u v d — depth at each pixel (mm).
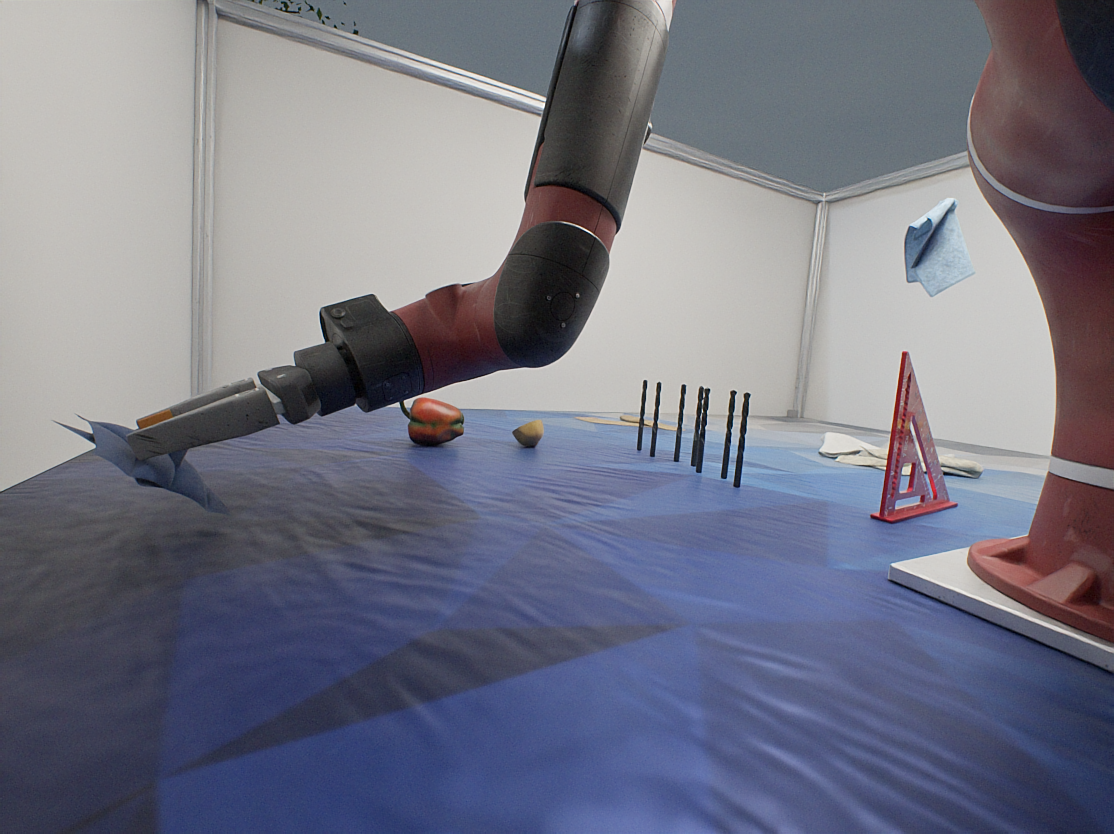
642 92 388
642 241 1469
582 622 275
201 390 1013
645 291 1495
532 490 543
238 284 1039
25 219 428
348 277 1131
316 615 261
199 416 330
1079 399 319
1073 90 205
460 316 420
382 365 408
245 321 1052
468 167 1220
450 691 211
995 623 305
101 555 309
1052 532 326
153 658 215
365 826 147
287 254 1072
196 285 983
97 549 316
